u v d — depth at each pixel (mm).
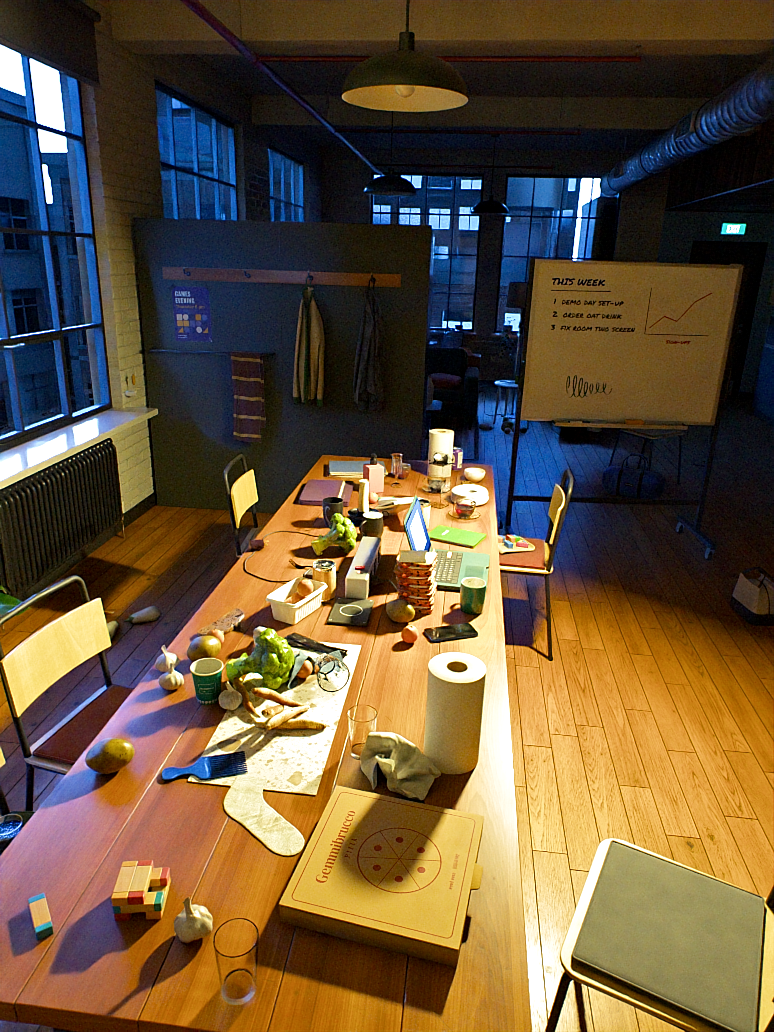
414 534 2500
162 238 4781
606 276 4347
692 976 1438
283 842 1373
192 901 1245
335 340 4868
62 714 2968
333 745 1654
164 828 1401
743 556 4814
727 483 6441
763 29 3990
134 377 4829
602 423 4629
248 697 1785
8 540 3627
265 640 1821
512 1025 1058
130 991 1091
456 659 1581
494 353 10869
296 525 2996
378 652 2049
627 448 7569
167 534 4893
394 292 4718
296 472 5216
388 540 2866
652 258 10178
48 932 1173
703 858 2341
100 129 4354
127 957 1143
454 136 9041
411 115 6913
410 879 1253
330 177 10328
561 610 3987
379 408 4878
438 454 3184
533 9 4087
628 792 2624
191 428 5200
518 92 6600
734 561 4727
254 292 4826
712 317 4428
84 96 4252
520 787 2633
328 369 4939
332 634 2140
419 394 4921
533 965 1967
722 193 7591
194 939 1160
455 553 2708
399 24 4189
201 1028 1042
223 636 2045
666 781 2687
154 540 4784
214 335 4955
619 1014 1846
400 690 1872
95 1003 1072
